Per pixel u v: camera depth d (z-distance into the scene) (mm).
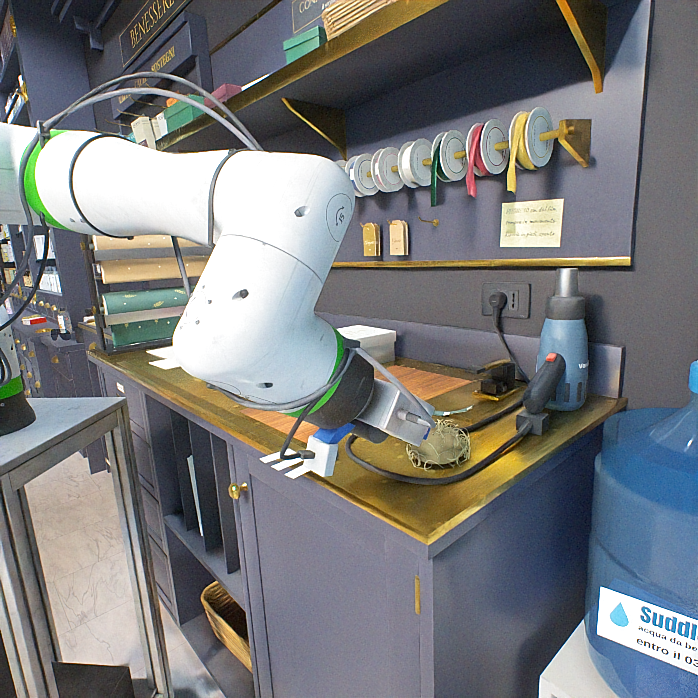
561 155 876
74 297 3028
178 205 453
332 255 428
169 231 499
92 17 2562
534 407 731
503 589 660
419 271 1207
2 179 543
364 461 656
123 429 1032
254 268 378
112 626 1578
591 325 908
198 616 1457
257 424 839
